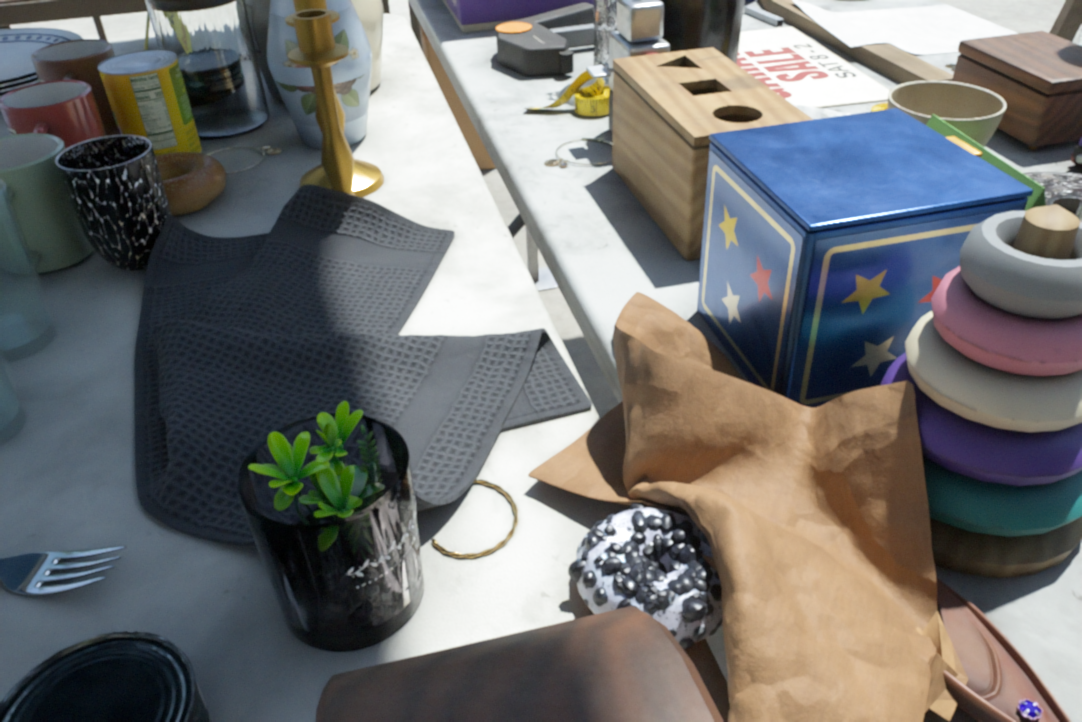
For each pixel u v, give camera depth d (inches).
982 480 17.27
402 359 24.28
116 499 20.91
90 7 67.13
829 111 33.65
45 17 66.78
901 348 21.80
